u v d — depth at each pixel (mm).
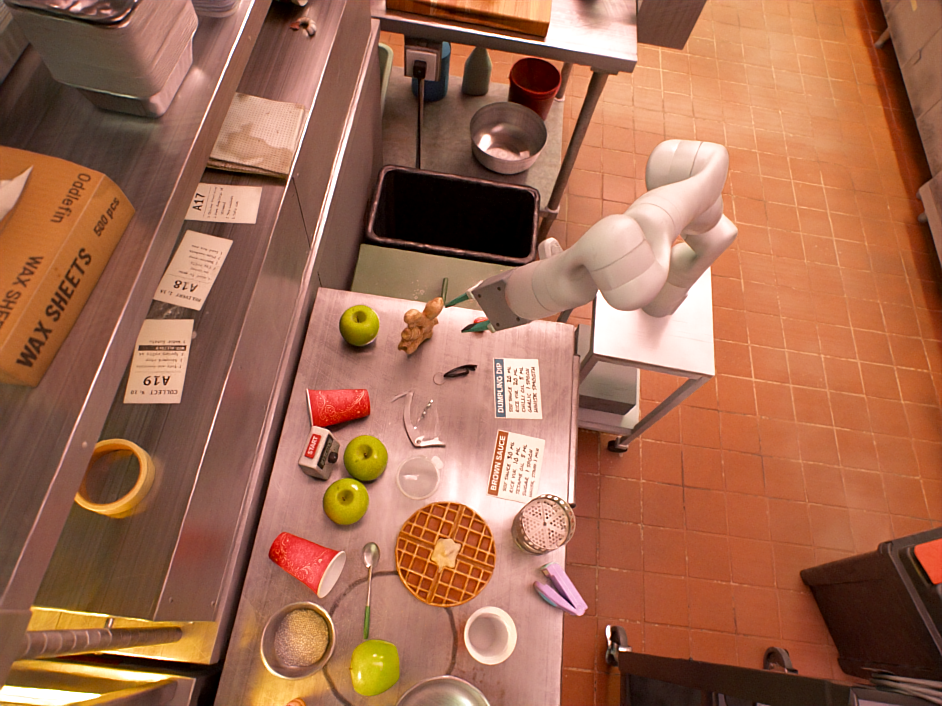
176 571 698
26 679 828
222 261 856
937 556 1462
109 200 551
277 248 918
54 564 668
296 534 966
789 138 2779
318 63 1048
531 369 1136
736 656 1786
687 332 1429
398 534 984
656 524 1933
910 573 1486
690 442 2069
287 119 959
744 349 2255
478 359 1135
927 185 2507
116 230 570
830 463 2091
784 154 2730
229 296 834
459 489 1026
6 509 466
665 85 2844
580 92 2760
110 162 618
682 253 1266
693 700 1546
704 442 2074
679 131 2721
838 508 2023
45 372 516
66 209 517
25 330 478
